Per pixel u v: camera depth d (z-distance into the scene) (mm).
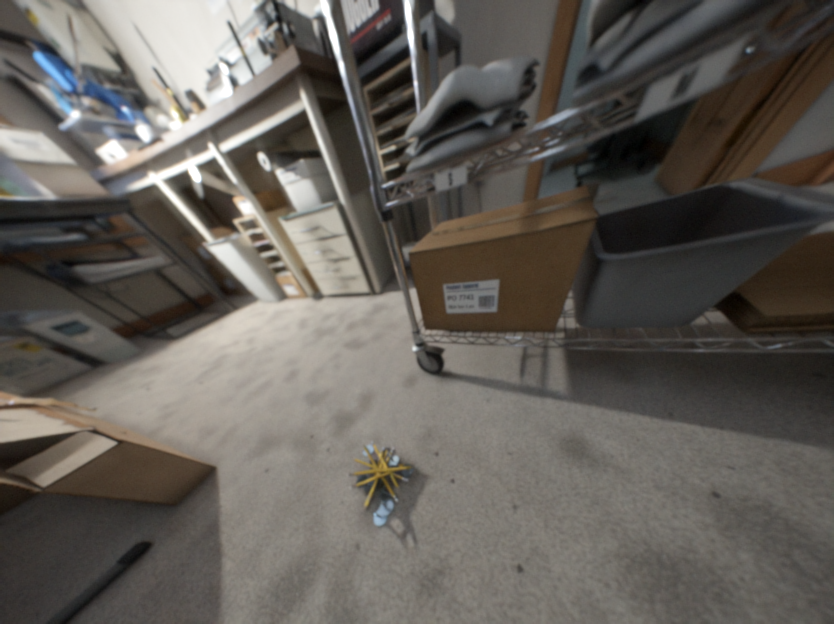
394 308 1351
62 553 654
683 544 388
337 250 1397
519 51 1096
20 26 1764
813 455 446
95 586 546
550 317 517
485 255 466
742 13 255
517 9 1045
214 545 561
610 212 554
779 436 472
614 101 2488
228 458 759
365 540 486
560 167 3383
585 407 593
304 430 772
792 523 391
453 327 644
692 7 266
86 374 1597
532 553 411
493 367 781
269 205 1592
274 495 617
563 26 1027
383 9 871
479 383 741
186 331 1871
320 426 768
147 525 649
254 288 1968
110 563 599
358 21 908
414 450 615
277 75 931
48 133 1802
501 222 513
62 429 607
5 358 1441
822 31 245
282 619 431
